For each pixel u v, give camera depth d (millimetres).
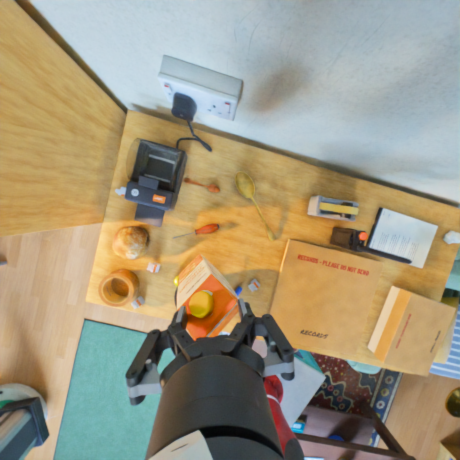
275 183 651
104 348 1577
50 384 1581
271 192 653
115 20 313
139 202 554
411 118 351
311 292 675
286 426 694
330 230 676
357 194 671
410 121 359
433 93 288
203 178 637
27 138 367
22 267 1494
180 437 97
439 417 1819
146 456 103
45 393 1585
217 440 89
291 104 404
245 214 654
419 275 709
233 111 407
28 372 1563
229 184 643
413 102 314
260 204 654
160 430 106
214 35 291
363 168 633
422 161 489
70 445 1628
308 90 351
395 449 1409
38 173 407
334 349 698
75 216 547
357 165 623
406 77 274
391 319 665
